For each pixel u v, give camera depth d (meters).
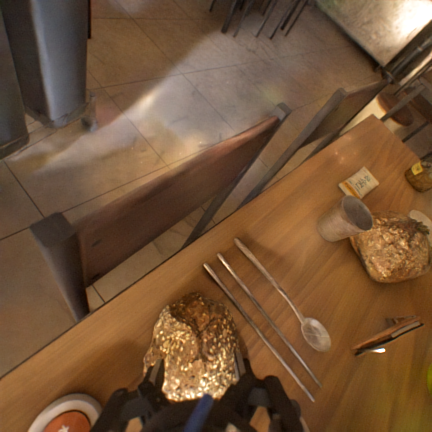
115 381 0.261
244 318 0.351
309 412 0.324
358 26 3.602
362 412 0.353
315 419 0.323
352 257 0.501
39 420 0.218
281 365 0.339
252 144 0.378
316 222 0.508
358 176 0.637
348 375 0.372
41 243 0.171
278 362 0.340
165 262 0.344
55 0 0.698
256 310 0.364
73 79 0.939
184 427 0.130
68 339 0.262
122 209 0.219
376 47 3.575
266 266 0.408
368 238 0.478
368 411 0.358
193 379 0.261
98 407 0.238
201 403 0.136
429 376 0.403
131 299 0.305
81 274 0.259
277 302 0.384
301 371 0.346
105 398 0.251
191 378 0.261
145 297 0.312
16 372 0.235
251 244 0.417
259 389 0.202
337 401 0.346
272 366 0.334
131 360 0.275
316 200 0.542
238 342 0.331
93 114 1.144
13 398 0.227
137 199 0.229
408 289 0.523
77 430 0.220
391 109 1.774
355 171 0.668
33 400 0.231
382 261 0.459
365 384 0.376
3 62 0.688
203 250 0.376
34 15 0.688
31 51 0.771
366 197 0.629
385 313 0.463
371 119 0.889
